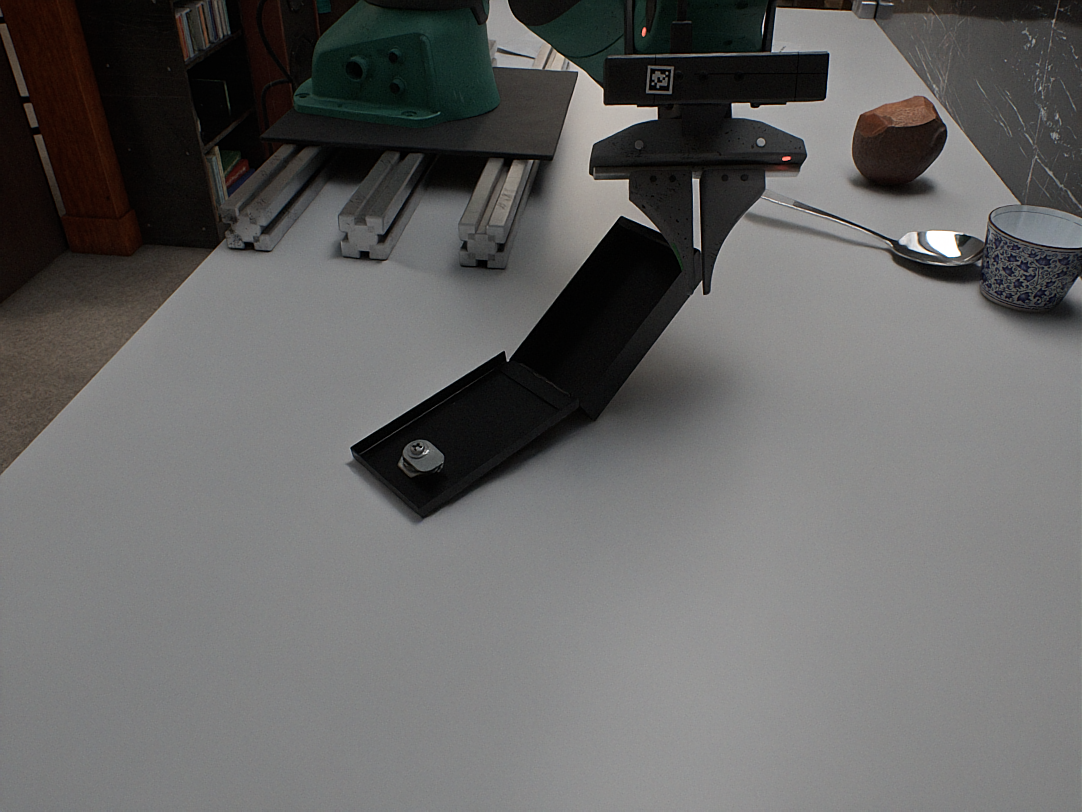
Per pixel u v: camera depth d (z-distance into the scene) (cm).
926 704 41.4
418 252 78.2
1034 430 58.9
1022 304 71.2
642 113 110.8
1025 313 71.6
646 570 47.9
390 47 89.4
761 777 38.2
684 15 49.6
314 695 41.0
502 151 85.9
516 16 64.0
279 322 68.0
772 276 75.9
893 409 60.5
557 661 42.9
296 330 67.1
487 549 48.9
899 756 39.2
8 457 178.3
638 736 39.7
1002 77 97.6
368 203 77.9
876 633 44.7
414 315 69.3
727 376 63.3
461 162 96.0
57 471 53.4
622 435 57.5
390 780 37.7
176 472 53.6
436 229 82.1
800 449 56.7
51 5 212.7
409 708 40.6
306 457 55.0
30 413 190.2
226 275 74.0
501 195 78.7
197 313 68.8
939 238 80.2
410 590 46.3
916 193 91.6
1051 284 69.4
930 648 44.0
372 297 71.5
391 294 72.0
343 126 90.7
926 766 38.8
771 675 42.5
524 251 78.8
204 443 55.9
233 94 269.3
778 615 45.5
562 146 100.7
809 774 38.4
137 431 56.7
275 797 37.0
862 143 90.3
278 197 78.1
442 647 43.4
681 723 40.3
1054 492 53.8
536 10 61.7
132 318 223.0
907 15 135.5
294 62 280.9
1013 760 39.1
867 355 66.0
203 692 41.1
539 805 37.0
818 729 40.2
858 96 118.5
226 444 55.8
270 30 262.8
